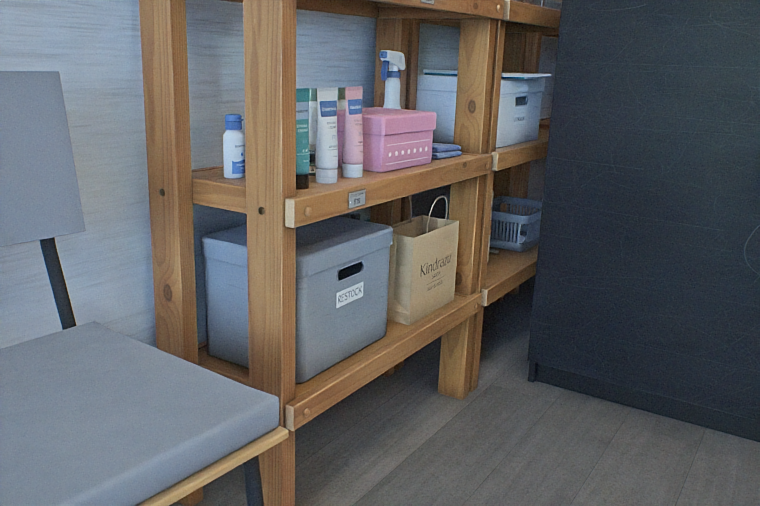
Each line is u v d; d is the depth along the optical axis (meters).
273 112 1.083
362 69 1.843
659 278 1.736
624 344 1.817
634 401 1.870
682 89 1.622
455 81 1.848
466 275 1.799
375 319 1.468
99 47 1.189
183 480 0.765
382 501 1.445
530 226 2.221
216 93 1.428
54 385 0.872
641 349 1.796
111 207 1.263
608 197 1.762
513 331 2.374
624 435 1.735
